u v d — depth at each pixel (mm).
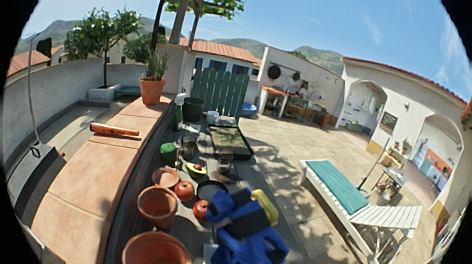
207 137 887
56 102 1396
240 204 222
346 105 5443
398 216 664
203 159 687
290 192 1781
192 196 437
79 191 191
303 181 1915
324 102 5576
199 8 1730
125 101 3256
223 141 806
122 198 286
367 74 4115
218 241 275
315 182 1638
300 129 4310
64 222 101
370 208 1165
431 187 2260
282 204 1568
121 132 429
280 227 427
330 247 1026
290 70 4653
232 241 235
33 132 690
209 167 646
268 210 406
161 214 365
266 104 4599
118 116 565
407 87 2481
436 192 1847
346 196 1330
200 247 315
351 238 1100
